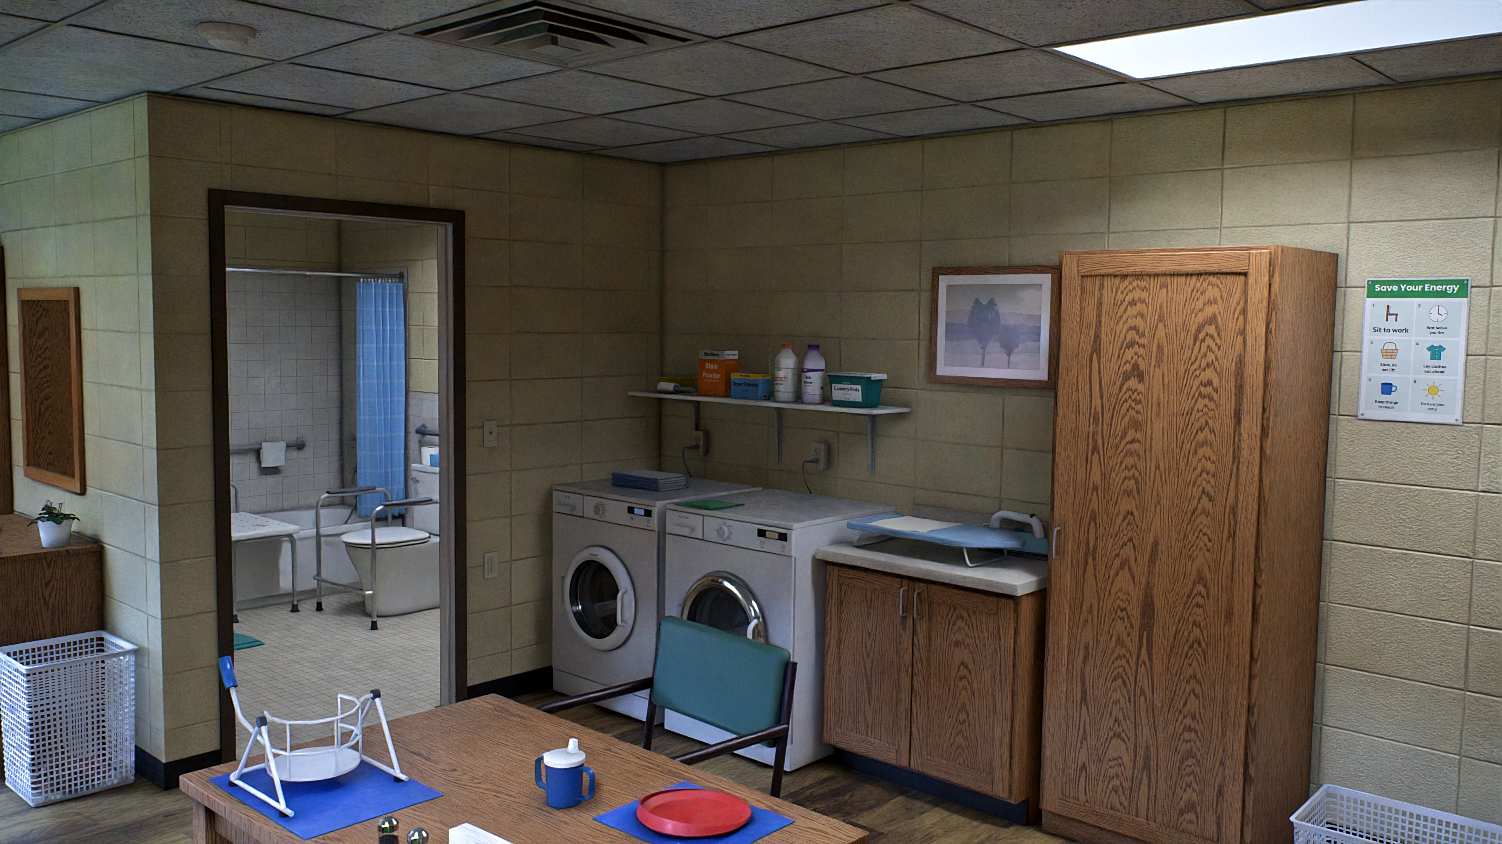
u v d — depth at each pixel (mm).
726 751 2978
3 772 4432
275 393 7775
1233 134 4055
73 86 4089
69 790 4321
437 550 6962
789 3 2875
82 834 3968
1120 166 4330
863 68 3608
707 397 5434
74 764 4251
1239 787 3609
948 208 4826
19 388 5194
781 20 3042
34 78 3956
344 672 5783
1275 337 3492
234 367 7568
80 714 4614
